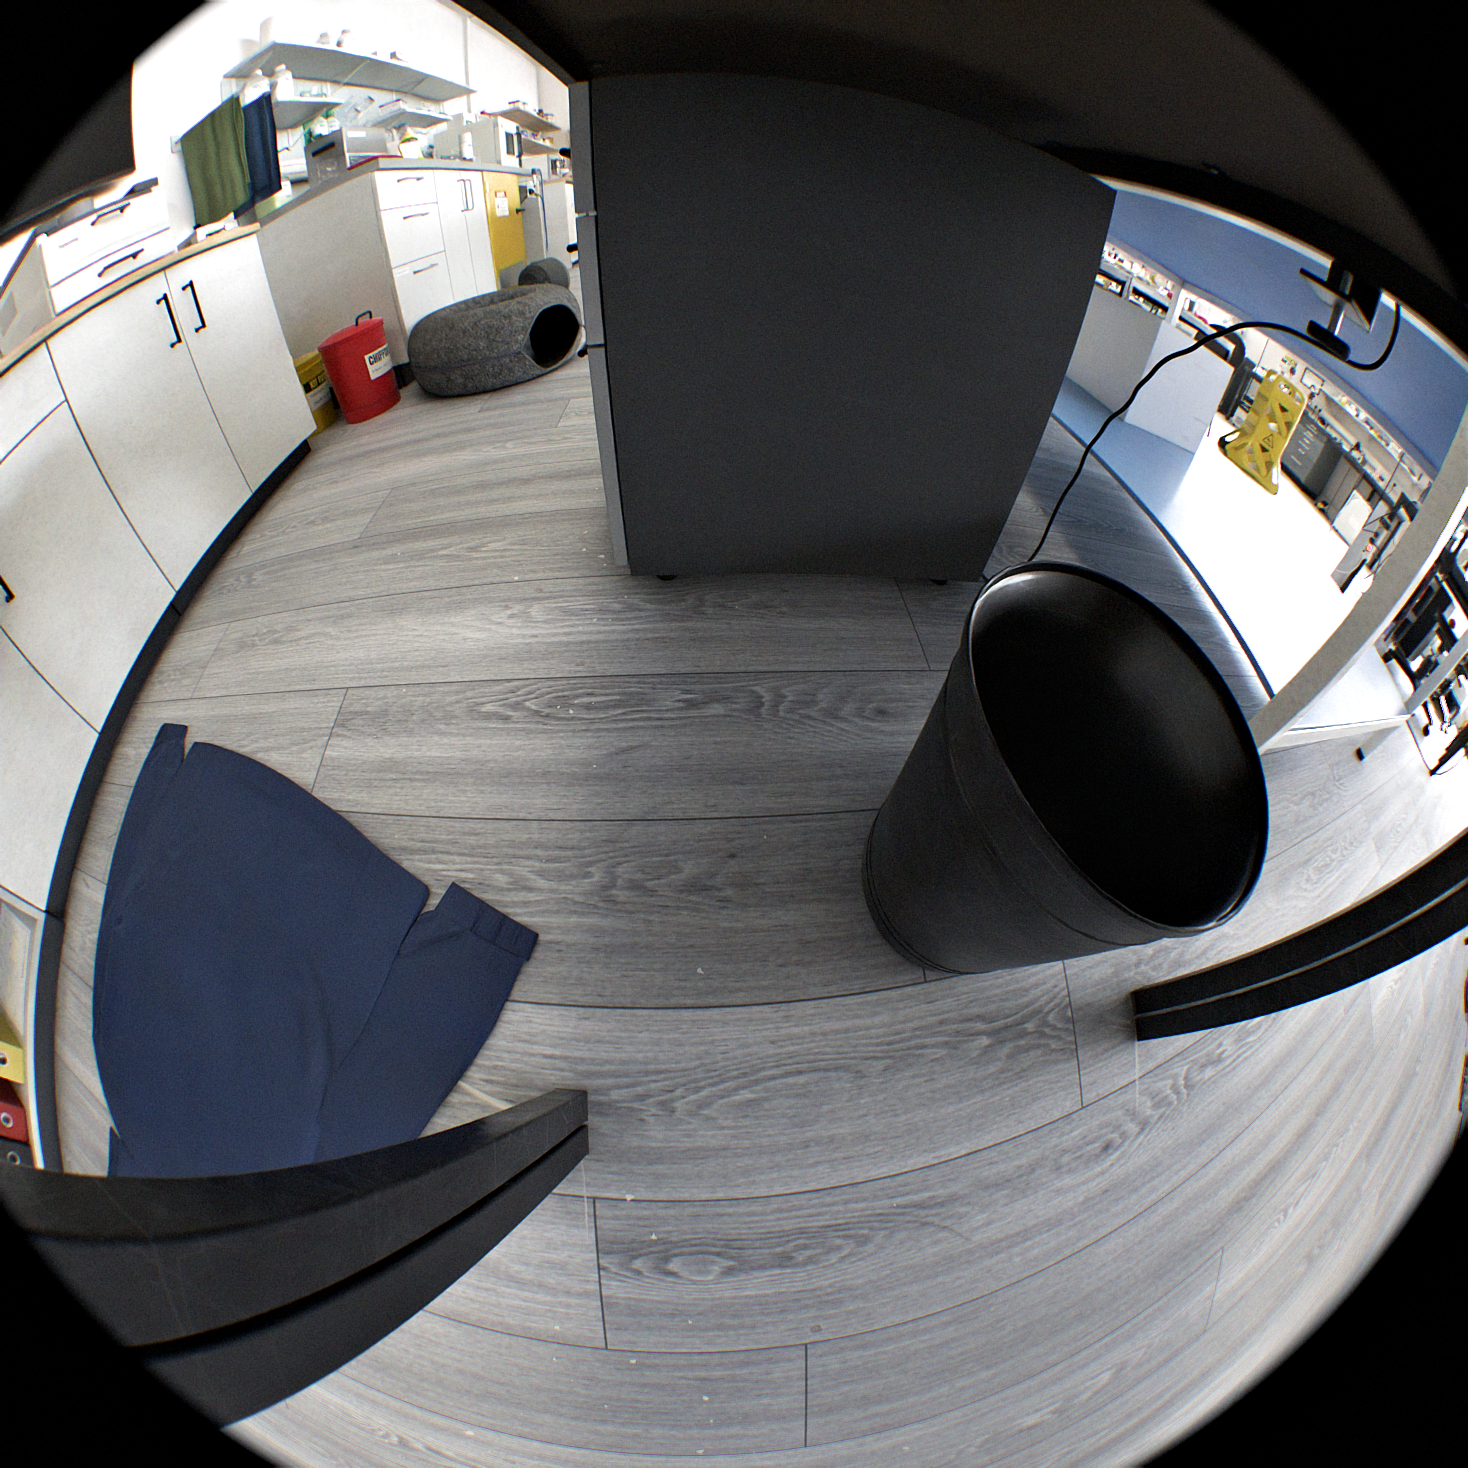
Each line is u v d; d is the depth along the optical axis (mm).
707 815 526
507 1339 187
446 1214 114
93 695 446
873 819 524
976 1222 269
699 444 528
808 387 470
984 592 282
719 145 252
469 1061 363
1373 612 171
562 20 118
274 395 864
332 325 1093
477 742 569
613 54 208
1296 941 183
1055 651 364
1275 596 476
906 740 581
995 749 215
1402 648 944
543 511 839
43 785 303
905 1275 244
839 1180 315
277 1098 293
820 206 302
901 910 384
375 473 986
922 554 666
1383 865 367
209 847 443
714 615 689
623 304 387
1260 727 354
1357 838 427
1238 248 249
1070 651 357
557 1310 221
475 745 567
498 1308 212
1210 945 397
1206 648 710
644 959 440
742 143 250
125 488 458
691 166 270
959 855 272
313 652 653
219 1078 281
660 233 327
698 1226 291
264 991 360
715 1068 383
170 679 624
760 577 736
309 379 1083
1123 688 339
